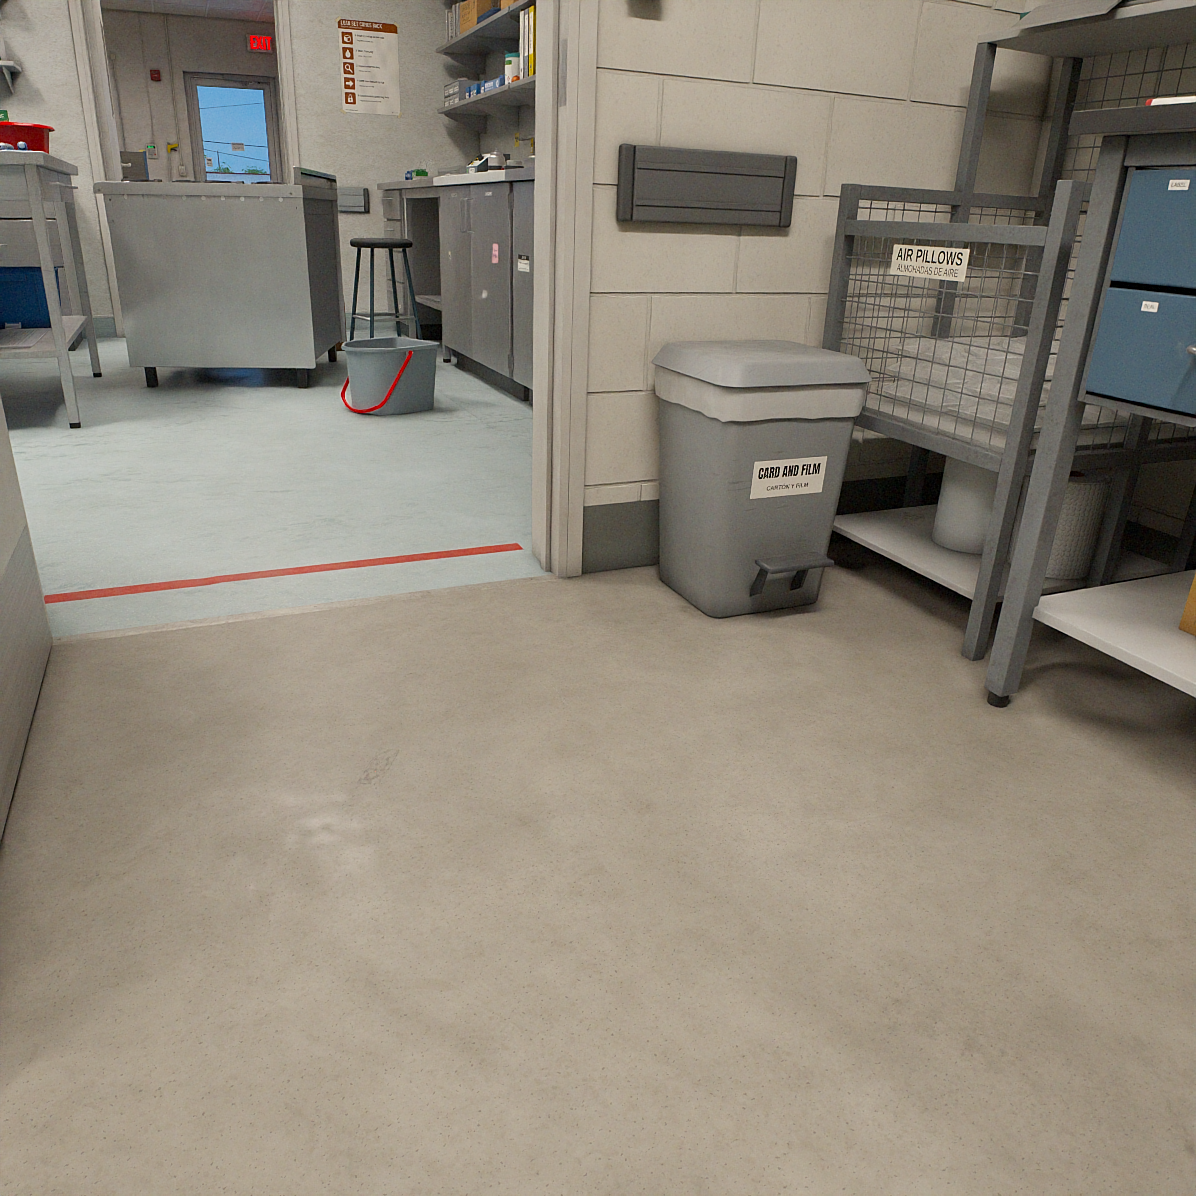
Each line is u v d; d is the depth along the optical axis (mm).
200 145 11674
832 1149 794
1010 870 1153
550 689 1562
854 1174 772
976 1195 756
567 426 1907
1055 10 1686
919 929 1052
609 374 1914
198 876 1096
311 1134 792
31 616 1489
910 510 2216
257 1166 762
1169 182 1149
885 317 2019
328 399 3861
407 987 950
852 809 1267
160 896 1062
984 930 1052
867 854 1176
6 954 968
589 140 1706
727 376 1638
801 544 1860
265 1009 916
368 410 3561
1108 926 1062
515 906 1069
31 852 1124
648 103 1735
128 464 2818
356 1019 910
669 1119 818
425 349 3603
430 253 5517
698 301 1932
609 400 1936
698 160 1796
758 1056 884
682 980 971
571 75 1649
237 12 10817
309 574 2014
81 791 1246
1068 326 1317
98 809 1210
